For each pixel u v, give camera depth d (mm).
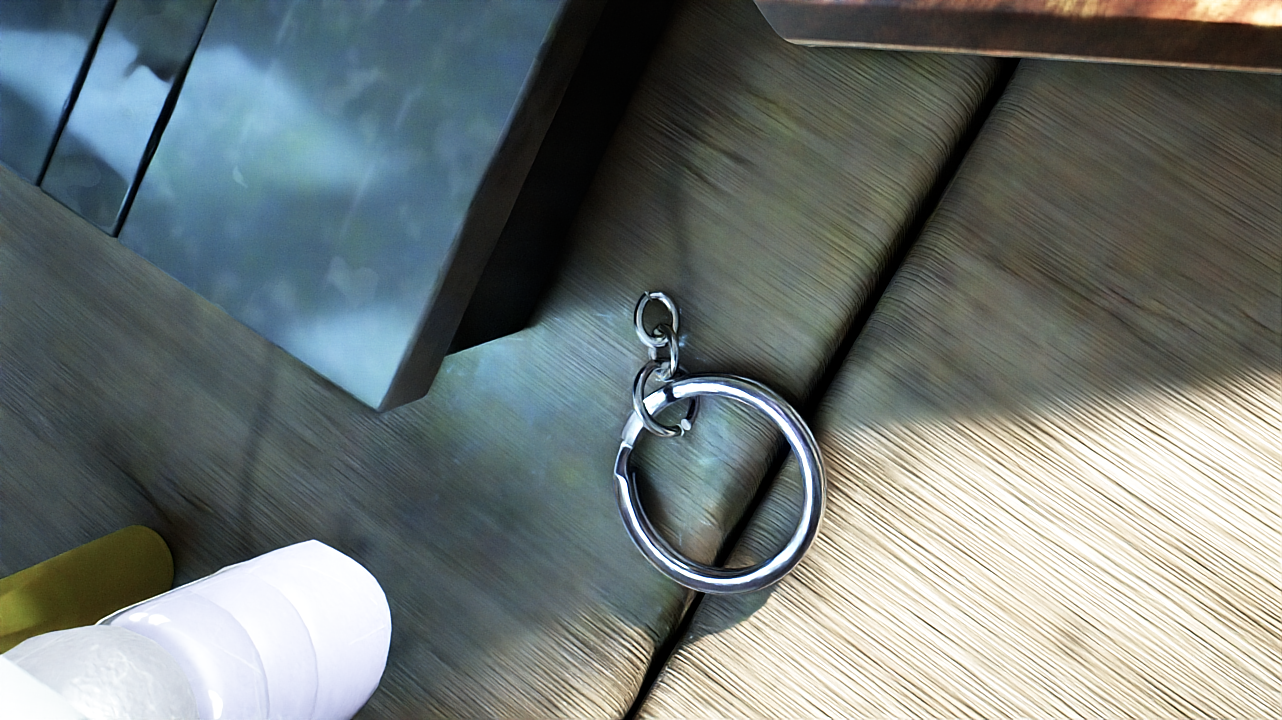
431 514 195
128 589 197
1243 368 165
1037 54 154
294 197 152
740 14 182
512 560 191
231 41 154
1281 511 164
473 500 193
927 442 176
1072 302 171
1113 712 169
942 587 175
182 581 206
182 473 206
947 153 177
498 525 192
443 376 193
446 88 146
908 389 176
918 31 154
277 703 80
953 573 175
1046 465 172
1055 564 171
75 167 159
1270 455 164
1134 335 169
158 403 207
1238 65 150
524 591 191
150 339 208
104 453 210
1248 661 165
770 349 181
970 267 174
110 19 158
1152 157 168
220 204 154
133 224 157
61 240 212
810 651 180
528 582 191
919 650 176
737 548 184
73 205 160
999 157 173
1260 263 165
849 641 178
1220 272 166
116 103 158
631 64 180
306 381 200
